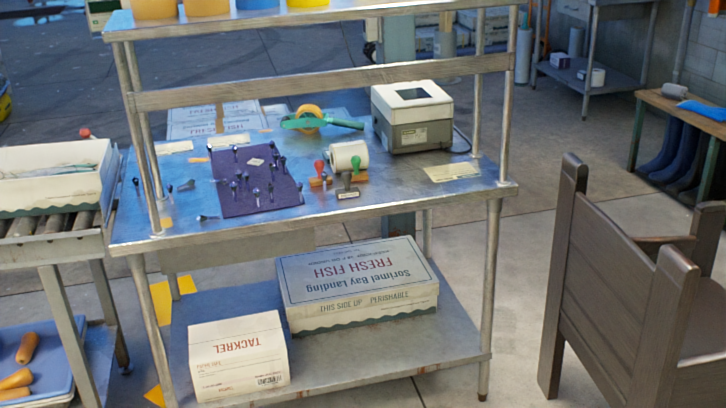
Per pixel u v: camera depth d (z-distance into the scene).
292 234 1.865
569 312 2.021
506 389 2.342
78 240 1.717
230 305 2.485
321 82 1.597
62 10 10.054
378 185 1.894
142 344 2.656
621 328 1.696
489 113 4.944
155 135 4.830
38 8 10.226
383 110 2.101
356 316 2.310
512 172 3.984
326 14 1.516
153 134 4.851
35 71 6.686
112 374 2.500
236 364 1.993
